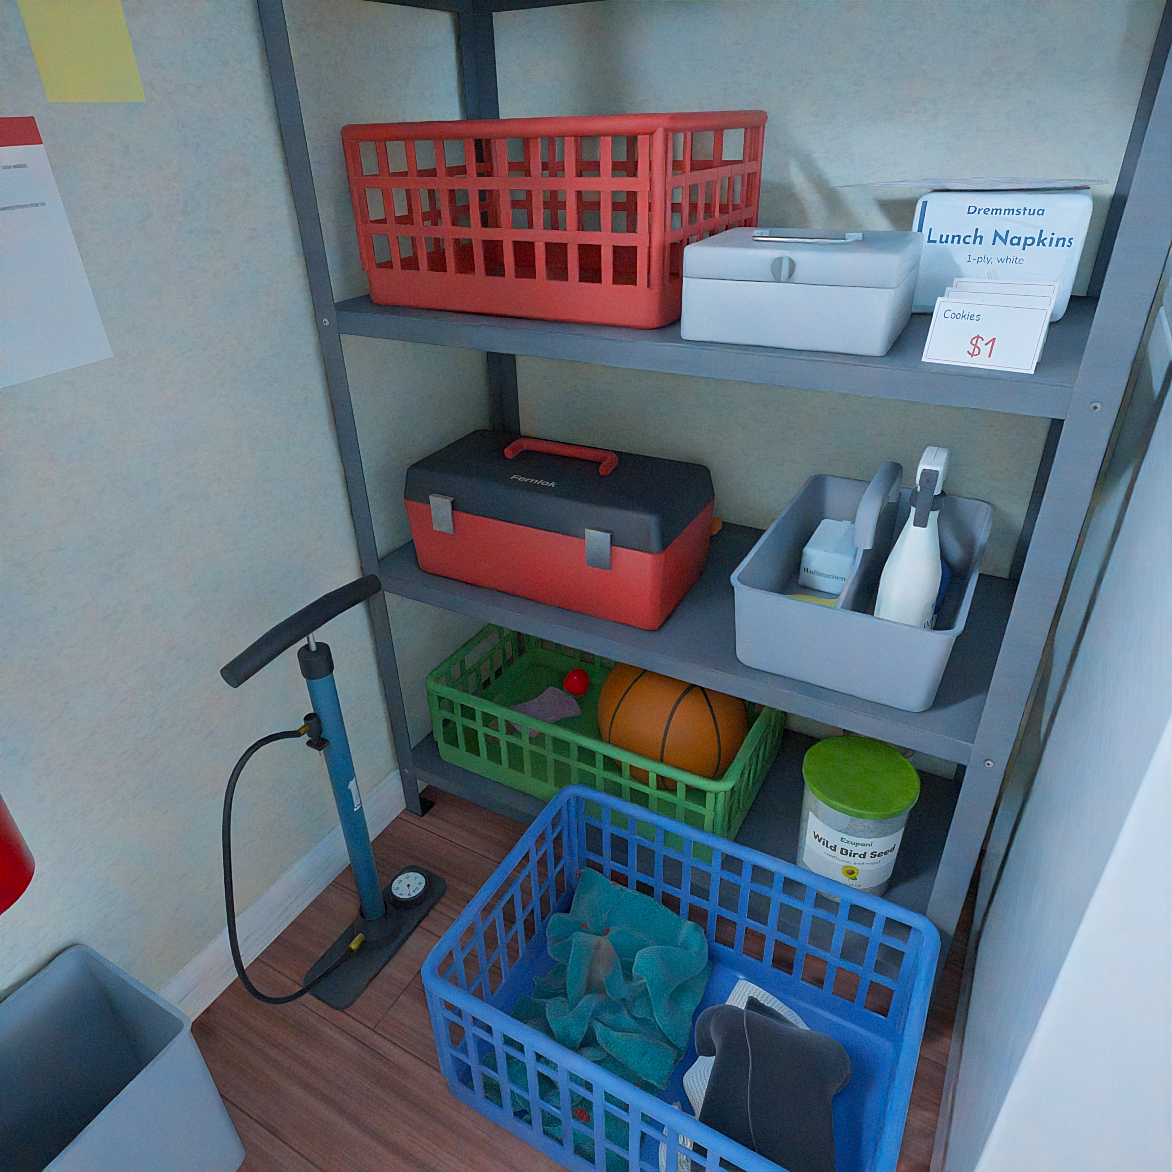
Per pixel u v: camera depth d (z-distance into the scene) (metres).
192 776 1.048
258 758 1.142
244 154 0.914
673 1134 0.790
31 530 0.804
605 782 1.334
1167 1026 0.474
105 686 0.912
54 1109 0.952
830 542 1.099
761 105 1.027
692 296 0.790
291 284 1.010
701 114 0.812
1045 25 0.859
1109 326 0.620
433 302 0.976
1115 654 0.588
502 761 1.311
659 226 0.800
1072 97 0.875
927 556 0.852
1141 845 0.432
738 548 1.233
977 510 1.089
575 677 1.507
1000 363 0.691
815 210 1.050
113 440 0.856
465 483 1.078
